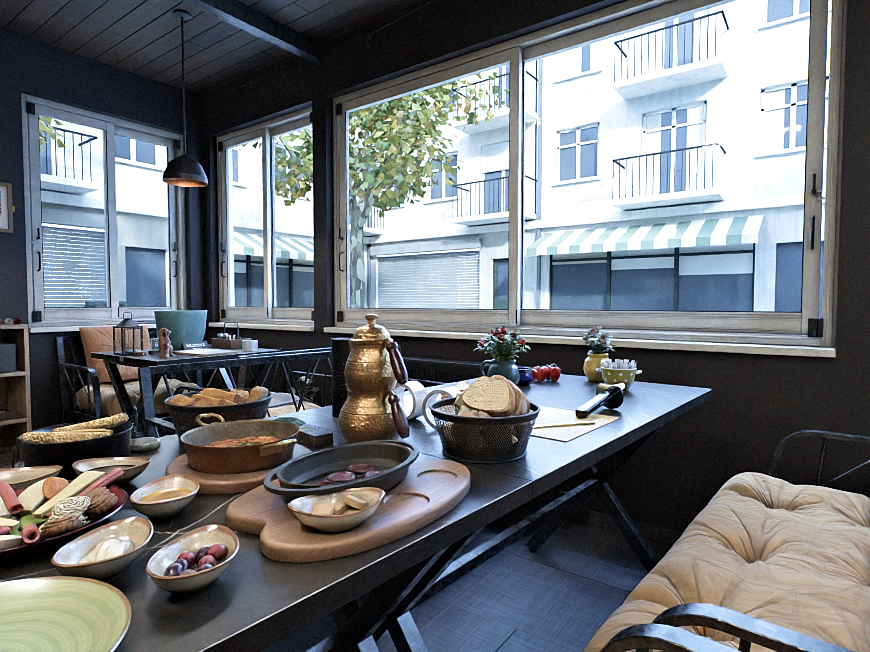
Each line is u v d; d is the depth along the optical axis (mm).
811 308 1993
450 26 2791
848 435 1582
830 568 1093
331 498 672
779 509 1426
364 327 1053
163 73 3815
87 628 451
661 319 2314
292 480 768
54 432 869
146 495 734
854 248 1828
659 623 711
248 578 552
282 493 660
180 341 3165
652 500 2259
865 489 1833
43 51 3369
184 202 4199
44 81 3377
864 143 1803
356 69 3207
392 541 638
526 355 2592
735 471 2068
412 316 3098
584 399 1571
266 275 3915
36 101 3396
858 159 1814
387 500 726
